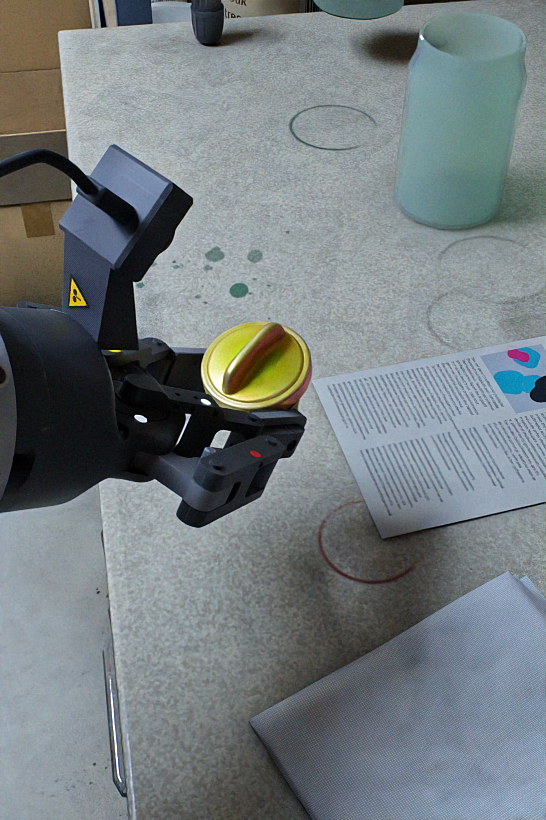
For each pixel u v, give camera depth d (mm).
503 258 699
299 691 458
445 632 479
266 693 462
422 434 577
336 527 530
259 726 446
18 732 1290
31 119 2018
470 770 427
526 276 685
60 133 1525
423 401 596
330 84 874
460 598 495
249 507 539
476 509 538
